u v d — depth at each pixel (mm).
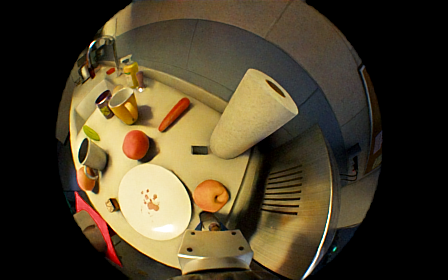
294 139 227
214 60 222
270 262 53
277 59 150
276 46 122
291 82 179
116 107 133
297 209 110
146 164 190
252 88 106
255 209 218
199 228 112
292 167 188
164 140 252
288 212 124
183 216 171
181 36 162
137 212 134
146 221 133
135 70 220
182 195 195
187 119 309
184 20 106
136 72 214
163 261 76
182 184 204
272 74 191
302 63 119
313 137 157
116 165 161
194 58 231
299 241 53
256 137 163
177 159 244
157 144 239
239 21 96
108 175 134
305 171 144
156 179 194
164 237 122
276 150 291
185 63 254
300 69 135
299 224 82
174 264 82
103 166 127
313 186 106
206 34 151
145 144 183
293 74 158
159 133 255
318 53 64
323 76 101
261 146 448
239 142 188
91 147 81
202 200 159
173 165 233
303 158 167
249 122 139
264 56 161
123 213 104
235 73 237
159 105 295
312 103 181
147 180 184
